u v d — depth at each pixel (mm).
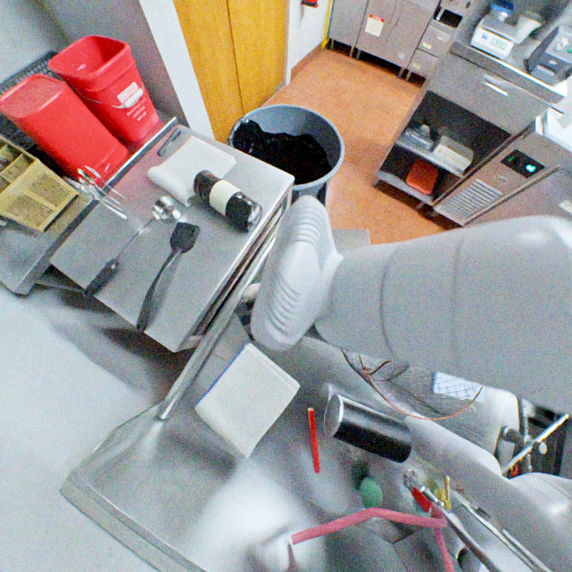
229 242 529
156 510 256
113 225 525
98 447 273
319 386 516
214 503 318
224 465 419
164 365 789
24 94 432
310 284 98
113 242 512
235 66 1426
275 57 1748
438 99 1273
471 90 878
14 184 450
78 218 601
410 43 1936
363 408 447
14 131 668
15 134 656
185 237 516
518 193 1100
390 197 1775
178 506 280
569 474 591
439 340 63
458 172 1271
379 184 1806
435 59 1940
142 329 447
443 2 1593
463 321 56
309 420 492
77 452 295
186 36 1009
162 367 764
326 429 448
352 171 1827
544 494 215
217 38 1172
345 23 2050
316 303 100
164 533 234
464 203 1382
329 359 535
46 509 208
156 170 544
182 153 581
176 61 664
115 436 308
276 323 85
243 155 610
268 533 314
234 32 1246
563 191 949
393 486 460
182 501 291
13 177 545
